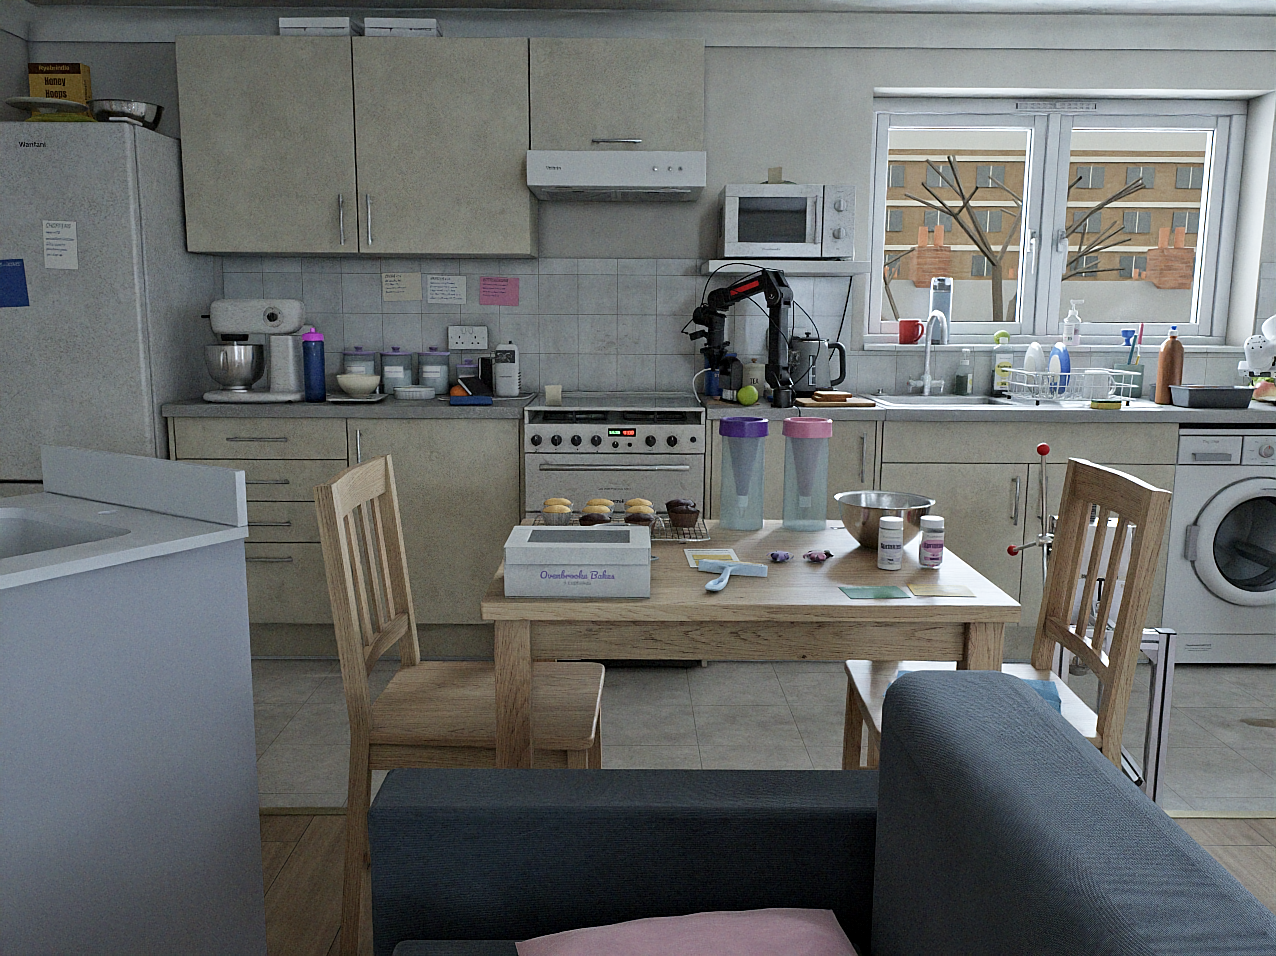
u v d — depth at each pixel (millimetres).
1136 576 1856
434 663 2284
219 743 1846
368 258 3920
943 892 1011
